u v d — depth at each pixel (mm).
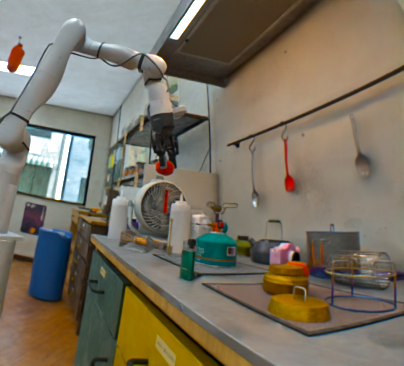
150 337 329
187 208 770
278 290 280
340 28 584
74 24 870
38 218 3612
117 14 2125
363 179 451
